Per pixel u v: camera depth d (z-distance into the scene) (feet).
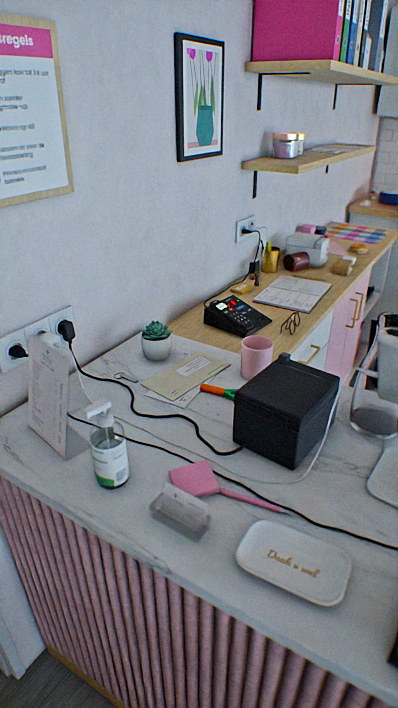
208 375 3.741
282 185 6.603
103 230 3.744
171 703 3.233
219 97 4.548
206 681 2.726
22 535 3.352
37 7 2.696
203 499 2.593
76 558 2.971
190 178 4.595
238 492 2.639
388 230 8.508
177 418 3.256
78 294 3.698
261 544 2.309
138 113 3.712
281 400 2.727
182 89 4.023
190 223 4.817
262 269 6.363
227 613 2.247
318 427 2.896
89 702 4.146
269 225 6.583
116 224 3.857
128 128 3.663
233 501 2.579
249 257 6.290
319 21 4.400
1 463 2.842
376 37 5.636
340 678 1.959
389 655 1.796
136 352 4.101
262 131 5.638
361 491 2.637
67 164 3.190
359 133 9.278
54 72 2.886
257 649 2.230
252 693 2.472
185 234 4.793
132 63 3.498
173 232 4.598
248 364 3.600
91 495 2.616
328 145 7.561
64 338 3.571
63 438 2.823
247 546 2.283
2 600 3.856
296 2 4.435
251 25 4.777
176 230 4.633
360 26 4.922
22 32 2.619
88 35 3.076
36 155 2.953
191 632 2.537
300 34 4.547
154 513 2.503
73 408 3.358
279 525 2.371
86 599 3.205
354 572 2.174
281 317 5.065
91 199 3.537
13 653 4.133
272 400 2.727
